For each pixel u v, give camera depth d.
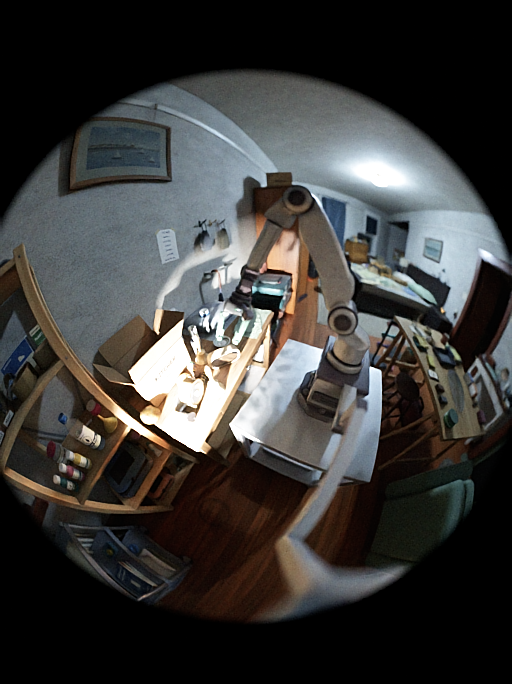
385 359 1.318
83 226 0.271
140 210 0.487
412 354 1.238
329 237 0.246
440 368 0.538
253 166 1.202
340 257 0.259
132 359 0.651
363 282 2.240
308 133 0.577
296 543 0.071
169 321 0.700
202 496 0.770
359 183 1.672
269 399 0.583
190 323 0.942
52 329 0.166
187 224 0.821
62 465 0.153
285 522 0.594
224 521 0.623
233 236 1.384
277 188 1.284
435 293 1.604
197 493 0.785
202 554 0.380
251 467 0.951
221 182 0.904
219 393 0.628
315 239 0.264
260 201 1.475
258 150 1.113
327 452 0.400
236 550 0.431
